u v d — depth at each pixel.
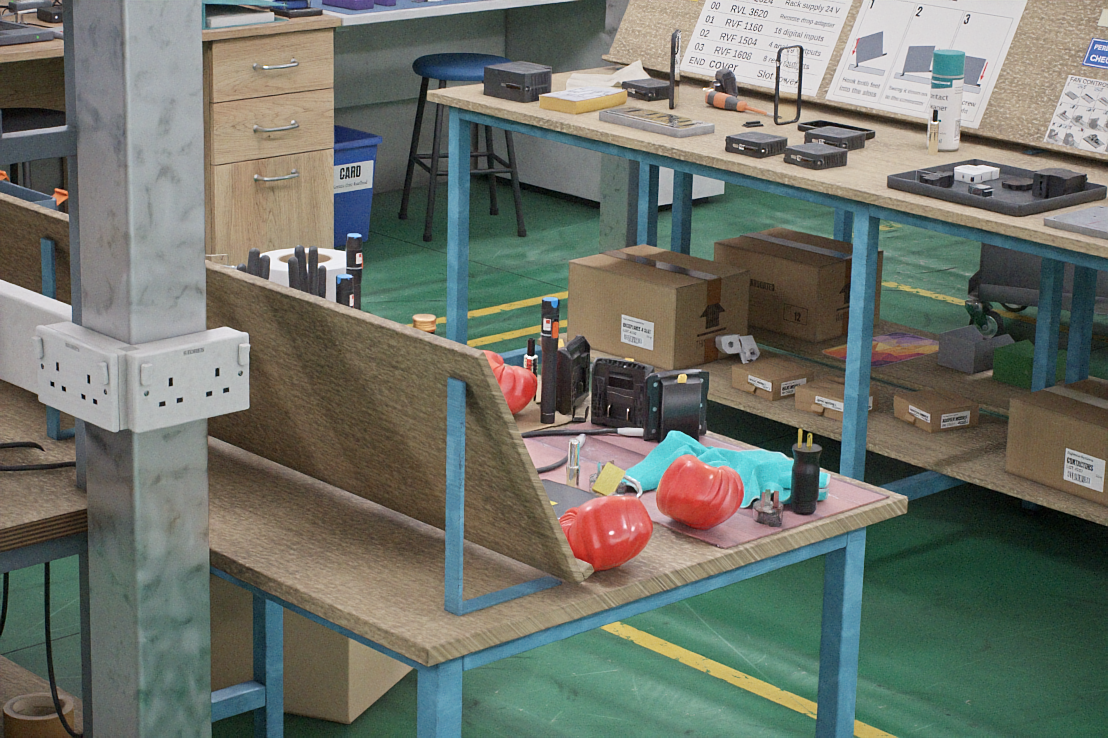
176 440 2.857
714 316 6.079
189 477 2.881
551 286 7.445
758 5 5.970
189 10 2.743
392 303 7.223
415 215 8.259
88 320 2.843
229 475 3.291
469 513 2.995
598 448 3.424
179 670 2.932
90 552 2.925
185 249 2.808
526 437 3.461
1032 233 4.717
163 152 2.760
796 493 3.185
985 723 4.591
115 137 2.741
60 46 6.692
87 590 3.072
